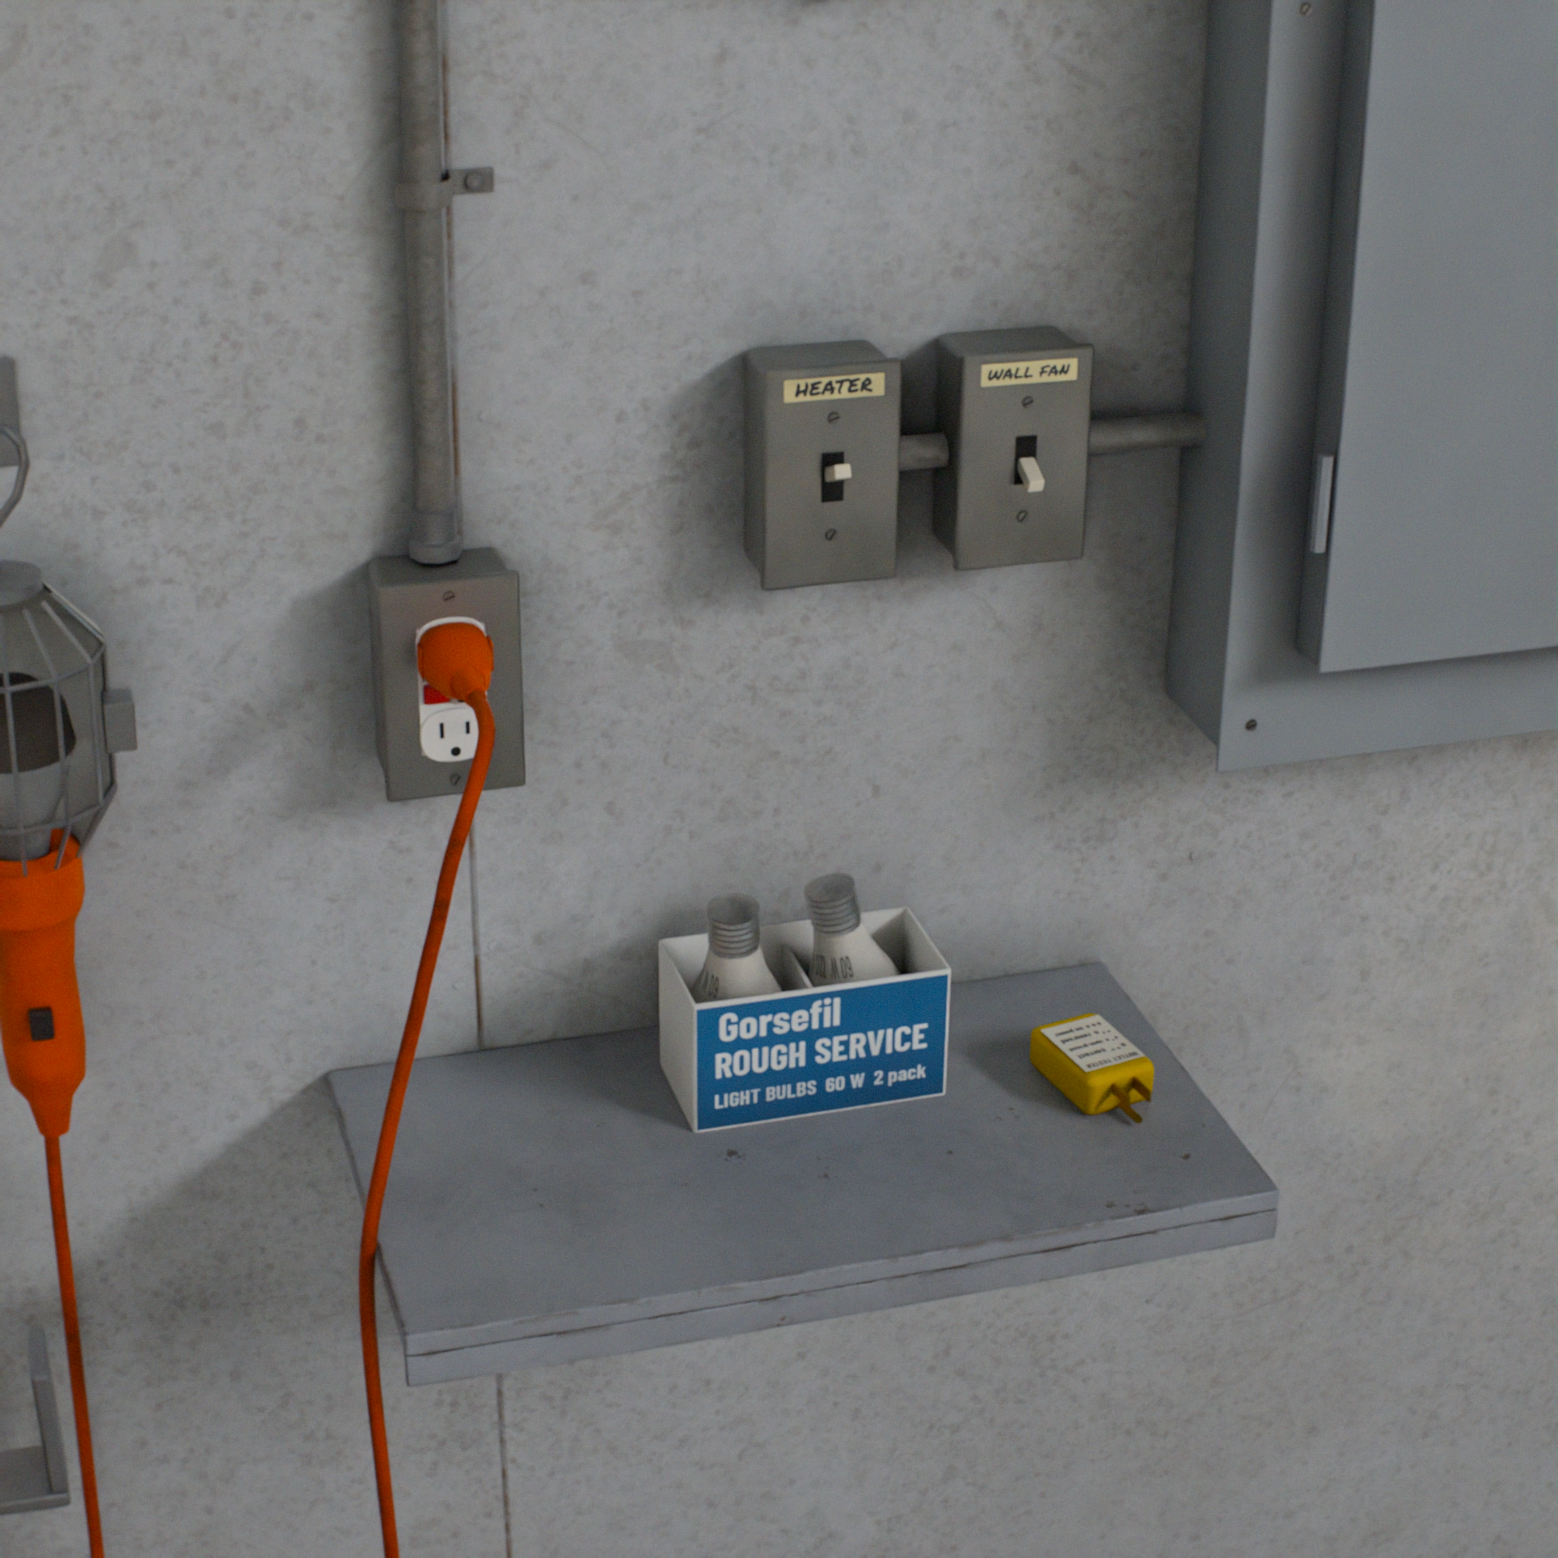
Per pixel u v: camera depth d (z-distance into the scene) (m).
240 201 1.279
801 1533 1.729
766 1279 1.331
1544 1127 1.766
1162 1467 1.795
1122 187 1.405
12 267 1.260
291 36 1.253
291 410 1.330
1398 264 1.336
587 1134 1.439
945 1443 1.731
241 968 1.449
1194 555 1.477
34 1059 1.355
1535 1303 1.833
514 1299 1.312
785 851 1.514
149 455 1.319
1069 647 1.511
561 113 1.306
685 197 1.342
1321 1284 1.766
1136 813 1.570
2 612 1.322
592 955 1.507
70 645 1.325
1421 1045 1.705
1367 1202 1.748
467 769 1.387
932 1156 1.425
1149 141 1.398
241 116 1.262
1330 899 1.636
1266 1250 1.739
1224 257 1.395
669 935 1.516
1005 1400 1.730
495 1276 1.328
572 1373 1.624
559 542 1.400
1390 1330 1.803
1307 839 1.612
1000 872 1.560
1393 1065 1.705
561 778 1.456
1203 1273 1.732
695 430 1.395
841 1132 1.444
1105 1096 1.454
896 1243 1.357
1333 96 1.322
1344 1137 1.718
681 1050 1.444
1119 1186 1.402
